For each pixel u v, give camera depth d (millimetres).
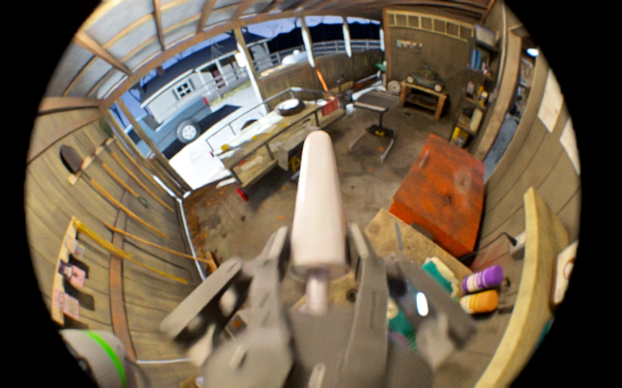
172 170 2128
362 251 88
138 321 425
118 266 524
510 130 919
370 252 92
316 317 52
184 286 1131
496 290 225
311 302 92
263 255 89
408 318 58
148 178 1742
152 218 1345
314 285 99
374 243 594
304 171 183
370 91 1872
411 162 1901
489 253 389
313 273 106
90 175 546
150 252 991
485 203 635
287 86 2883
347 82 3837
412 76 2144
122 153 1227
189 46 1275
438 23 1120
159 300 724
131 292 527
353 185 1895
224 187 2430
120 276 495
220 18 1287
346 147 2341
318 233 112
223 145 2112
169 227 1614
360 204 1722
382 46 3842
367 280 62
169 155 4549
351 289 503
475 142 1311
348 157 2201
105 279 375
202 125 5283
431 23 1231
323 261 102
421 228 660
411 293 70
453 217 569
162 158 1909
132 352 218
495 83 612
